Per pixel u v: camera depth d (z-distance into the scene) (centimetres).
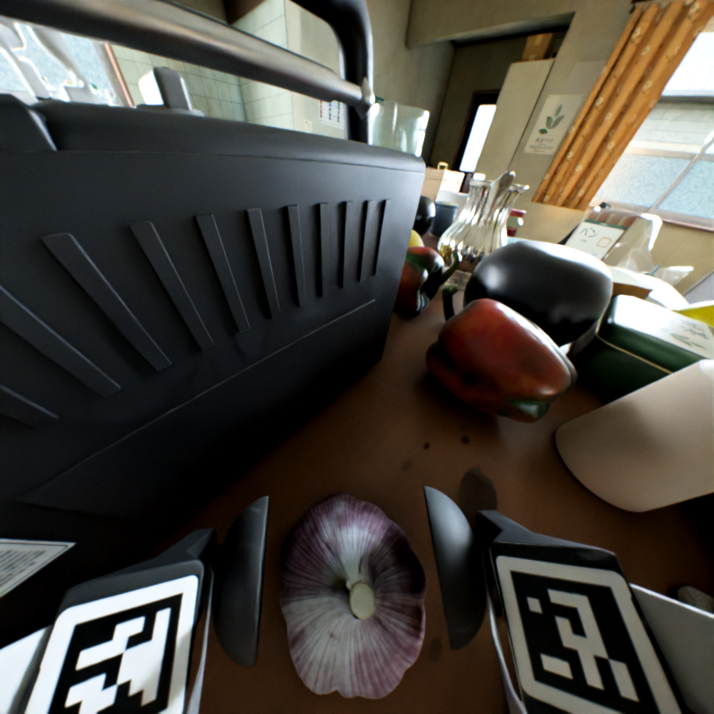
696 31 112.6
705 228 149.9
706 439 7.7
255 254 5.4
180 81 5.5
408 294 19.6
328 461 12.4
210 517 9.9
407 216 9.6
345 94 5.3
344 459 12.5
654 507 10.2
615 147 158.3
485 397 12.7
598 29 136.9
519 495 11.5
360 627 5.2
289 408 10.9
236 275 5.4
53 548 5.2
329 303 8.9
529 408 12.0
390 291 12.5
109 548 6.7
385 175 7.3
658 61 124.6
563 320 15.6
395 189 8.0
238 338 6.5
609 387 16.8
